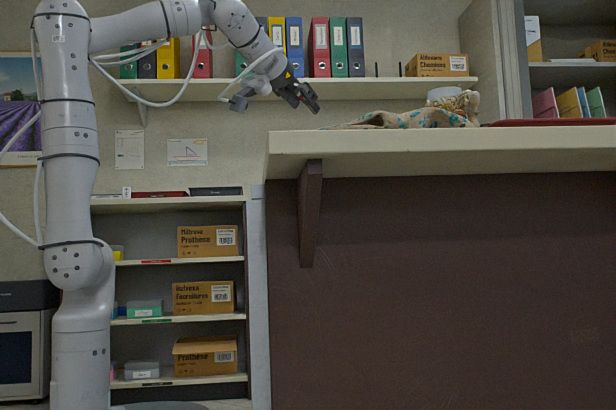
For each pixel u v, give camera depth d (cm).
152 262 248.7
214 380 245.5
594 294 89.8
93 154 96.0
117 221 289.2
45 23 94.8
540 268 89.4
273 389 83.4
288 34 279.3
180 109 299.9
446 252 88.3
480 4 289.3
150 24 104.8
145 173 294.3
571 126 72.3
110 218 289.0
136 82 268.9
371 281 86.6
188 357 252.6
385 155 71.7
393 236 87.8
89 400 90.4
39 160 93.3
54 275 90.6
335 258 86.5
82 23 97.3
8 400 263.8
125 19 105.2
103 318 93.9
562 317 88.8
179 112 299.7
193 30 108.9
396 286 86.9
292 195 87.0
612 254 90.8
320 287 85.8
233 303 259.9
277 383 83.6
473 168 84.7
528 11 306.2
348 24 282.9
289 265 85.7
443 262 88.1
